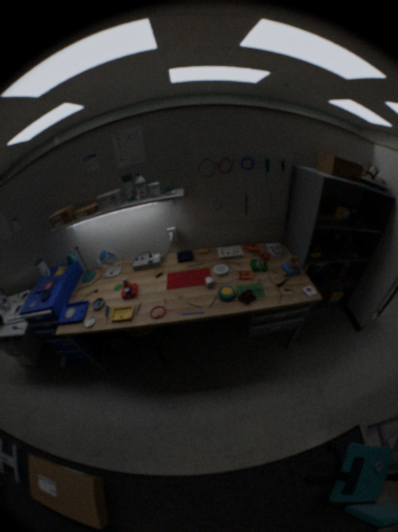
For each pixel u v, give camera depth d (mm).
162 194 1121
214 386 1536
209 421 1324
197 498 861
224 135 940
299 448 1088
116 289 1308
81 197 1057
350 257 1433
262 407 1377
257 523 662
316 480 854
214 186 1203
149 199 1067
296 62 582
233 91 1774
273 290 1233
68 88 524
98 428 1219
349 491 421
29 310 1023
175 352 1781
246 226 1510
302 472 935
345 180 881
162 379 1589
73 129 1764
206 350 1786
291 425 1237
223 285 1286
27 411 1154
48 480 610
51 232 990
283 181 1207
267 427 1254
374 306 1474
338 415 1214
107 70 536
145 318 1120
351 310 1860
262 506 776
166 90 1512
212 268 1419
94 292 1314
